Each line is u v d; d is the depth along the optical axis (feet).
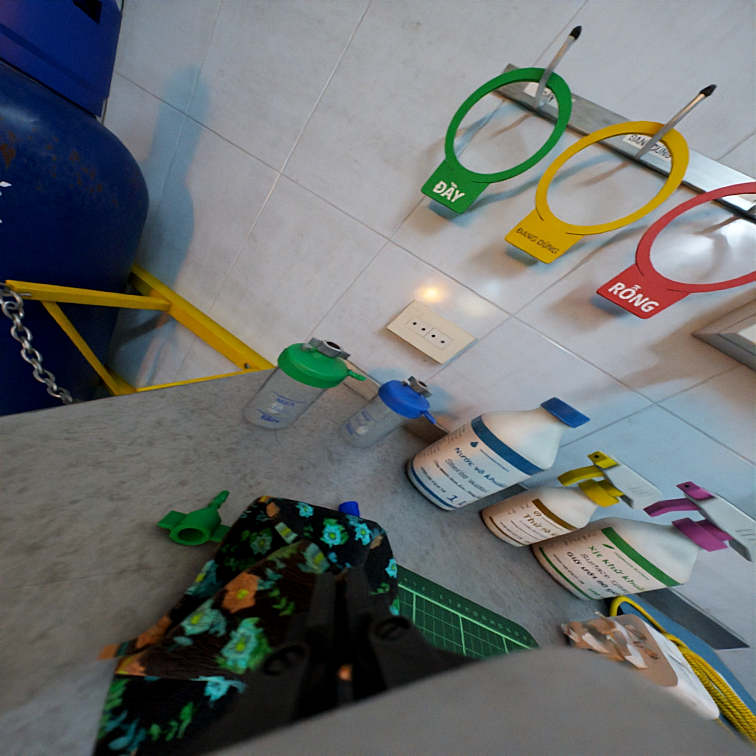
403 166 1.068
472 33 0.879
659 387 0.994
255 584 0.329
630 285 0.841
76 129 0.957
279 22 1.066
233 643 0.296
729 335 0.787
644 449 1.073
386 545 0.564
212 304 1.673
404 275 1.198
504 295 1.081
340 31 1.004
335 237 1.257
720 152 0.772
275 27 1.077
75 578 0.361
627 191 0.864
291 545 0.347
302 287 1.403
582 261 0.962
